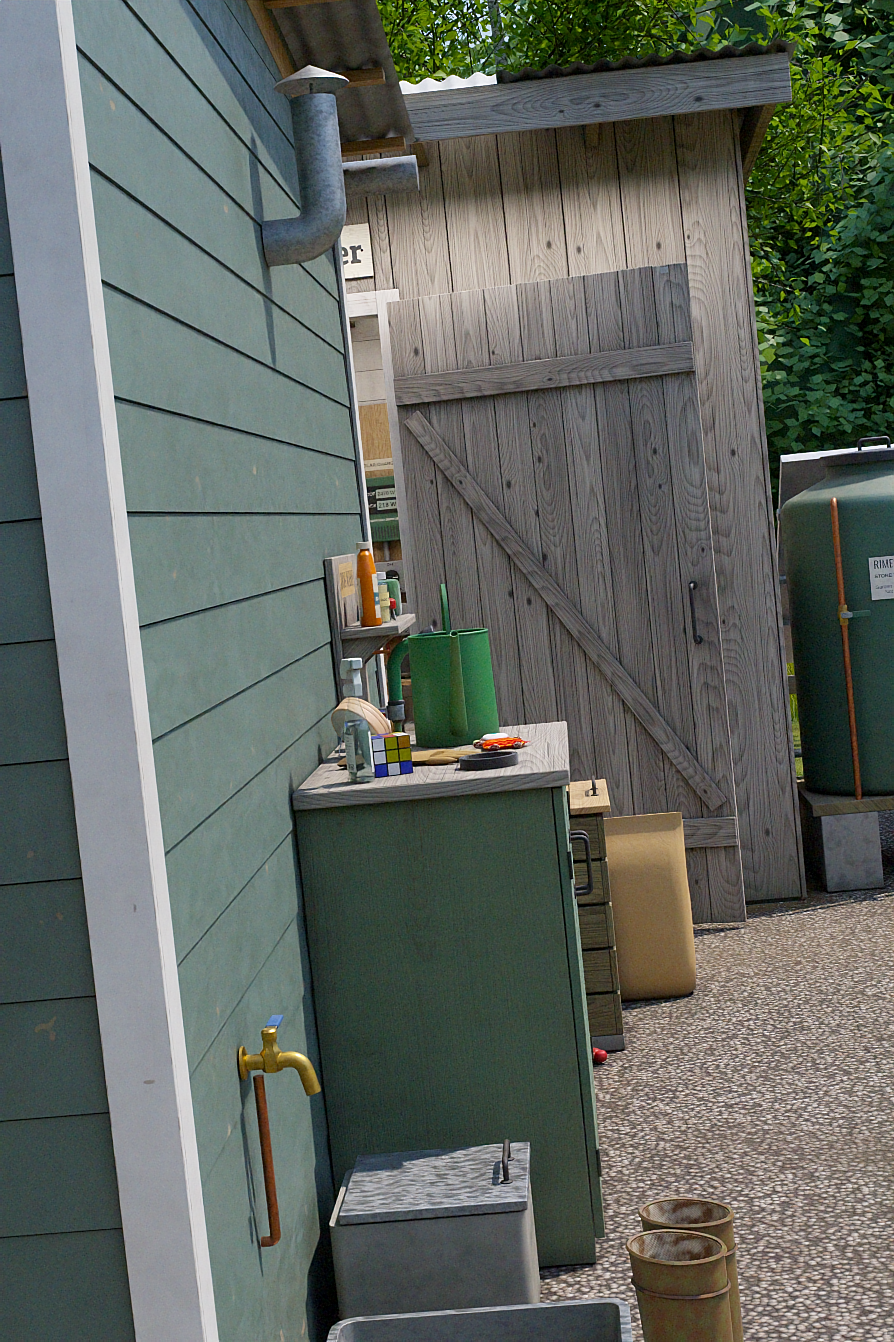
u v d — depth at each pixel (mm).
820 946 6074
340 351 5325
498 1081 3673
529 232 6646
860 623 6834
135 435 2591
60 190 2318
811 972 5758
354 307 6676
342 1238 3309
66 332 2330
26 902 2397
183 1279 2405
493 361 6507
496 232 6654
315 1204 3483
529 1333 3172
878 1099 4508
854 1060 4833
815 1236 3718
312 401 4598
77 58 2461
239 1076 2880
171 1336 2411
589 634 6483
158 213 2885
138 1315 2412
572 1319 3169
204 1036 2653
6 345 2348
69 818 2386
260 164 4089
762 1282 3526
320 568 4424
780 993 5552
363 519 5473
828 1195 3927
